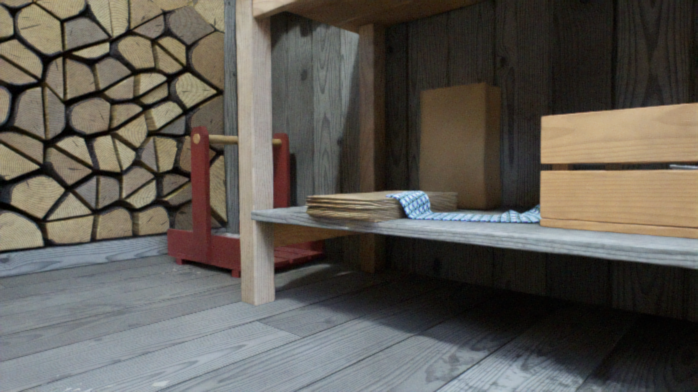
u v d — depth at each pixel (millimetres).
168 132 1640
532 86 1070
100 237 1478
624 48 942
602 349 751
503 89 1116
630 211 592
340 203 797
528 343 780
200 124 1728
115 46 1499
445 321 896
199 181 1341
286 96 1654
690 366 684
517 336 817
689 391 608
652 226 576
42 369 691
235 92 1818
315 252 1461
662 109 563
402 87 1315
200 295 1098
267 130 1016
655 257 497
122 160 1522
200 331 851
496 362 704
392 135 1345
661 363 696
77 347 777
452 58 1205
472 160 958
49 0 1352
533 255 1084
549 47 1046
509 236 605
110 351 759
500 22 1115
